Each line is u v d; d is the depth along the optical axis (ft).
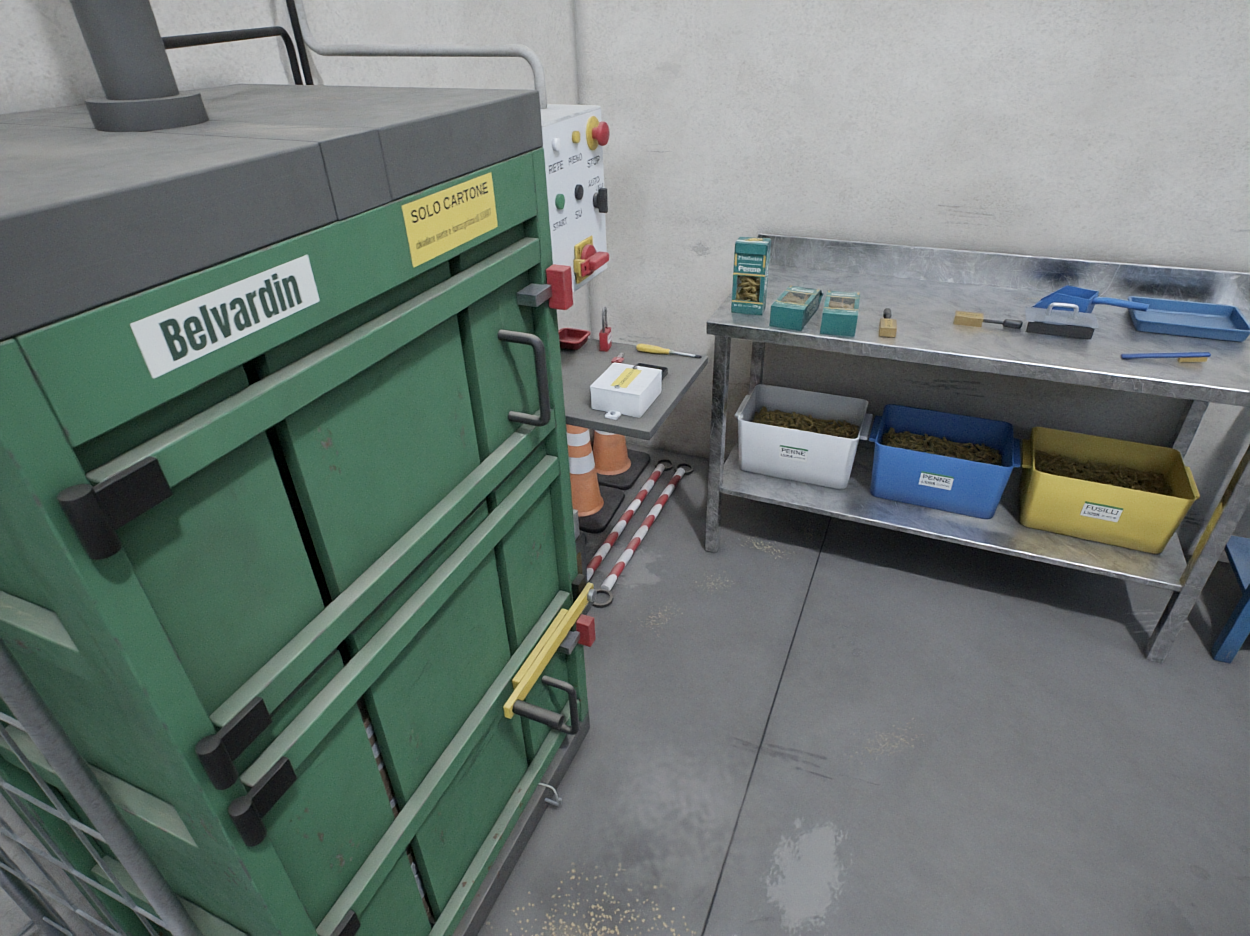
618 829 5.565
